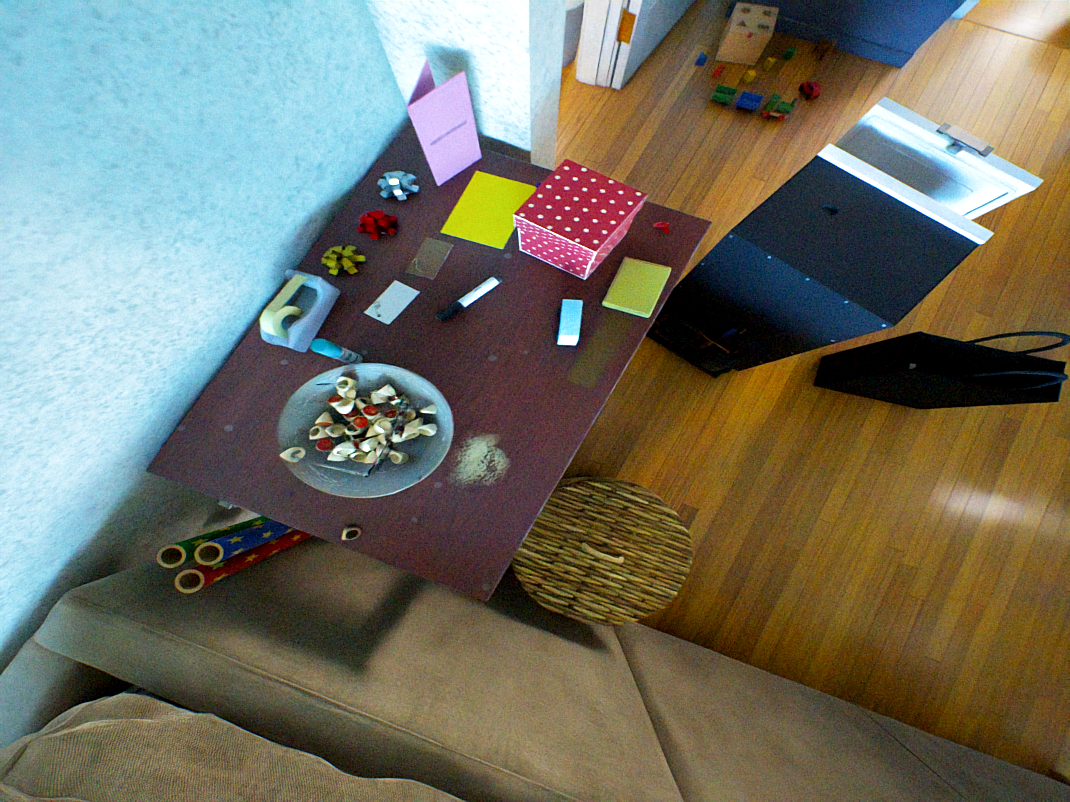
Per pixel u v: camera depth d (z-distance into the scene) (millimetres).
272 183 494
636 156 1413
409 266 583
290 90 451
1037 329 1314
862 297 734
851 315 766
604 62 1363
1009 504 1227
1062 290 1335
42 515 465
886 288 737
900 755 818
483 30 456
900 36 1384
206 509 732
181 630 495
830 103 1447
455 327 569
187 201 419
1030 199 1387
